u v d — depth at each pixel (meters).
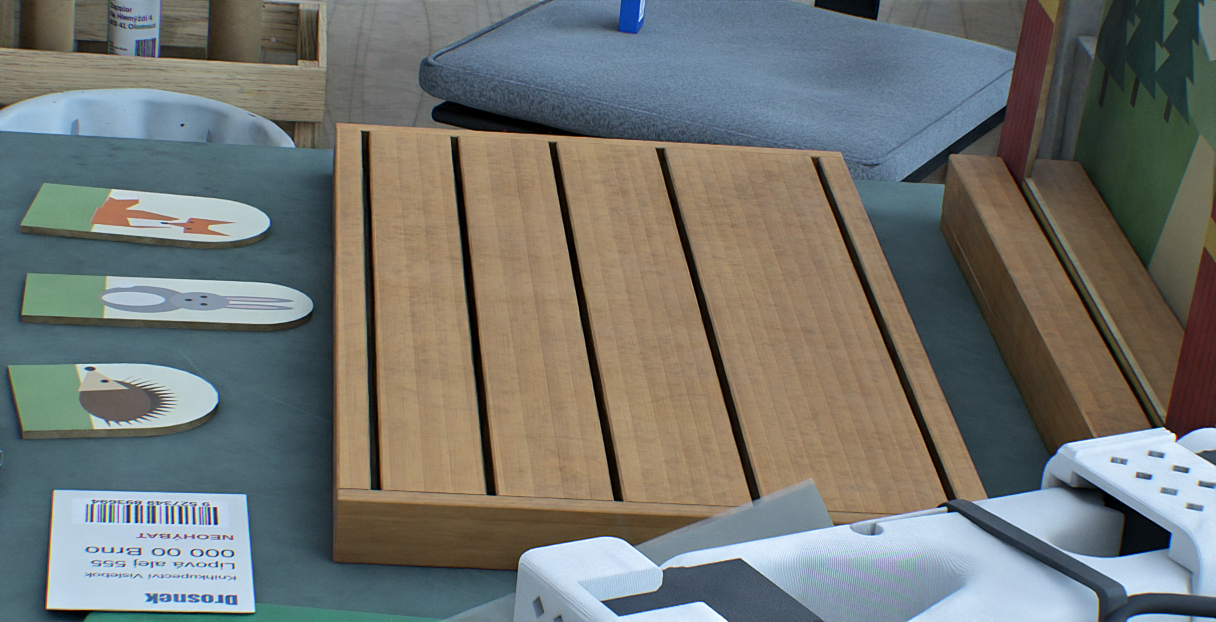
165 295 1.576
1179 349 1.523
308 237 1.674
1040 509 0.721
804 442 1.419
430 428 1.399
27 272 1.599
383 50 3.587
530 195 1.676
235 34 3.345
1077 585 0.687
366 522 1.333
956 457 1.418
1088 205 1.697
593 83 3.067
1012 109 1.753
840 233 1.665
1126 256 1.632
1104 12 1.750
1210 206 1.532
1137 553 0.725
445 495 1.339
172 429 1.440
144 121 3.258
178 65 3.296
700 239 1.638
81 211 1.670
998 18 3.626
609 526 1.341
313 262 1.643
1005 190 1.708
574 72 3.086
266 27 3.519
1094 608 0.682
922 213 1.786
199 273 1.616
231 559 1.326
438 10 3.576
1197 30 1.582
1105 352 1.512
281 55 3.581
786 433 1.426
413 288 1.545
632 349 1.499
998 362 1.598
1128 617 0.676
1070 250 1.618
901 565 0.699
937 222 1.775
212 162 1.765
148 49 3.427
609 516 1.340
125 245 1.642
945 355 1.601
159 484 1.392
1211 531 0.699
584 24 3.236
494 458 1.377
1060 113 3.607
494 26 3.239
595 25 3.235
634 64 3.106
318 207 1.715
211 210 1.687
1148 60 1.659
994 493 1.457
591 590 0.659
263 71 3.305
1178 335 1.539
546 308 1.536
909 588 0.701
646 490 1.360
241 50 3.353
